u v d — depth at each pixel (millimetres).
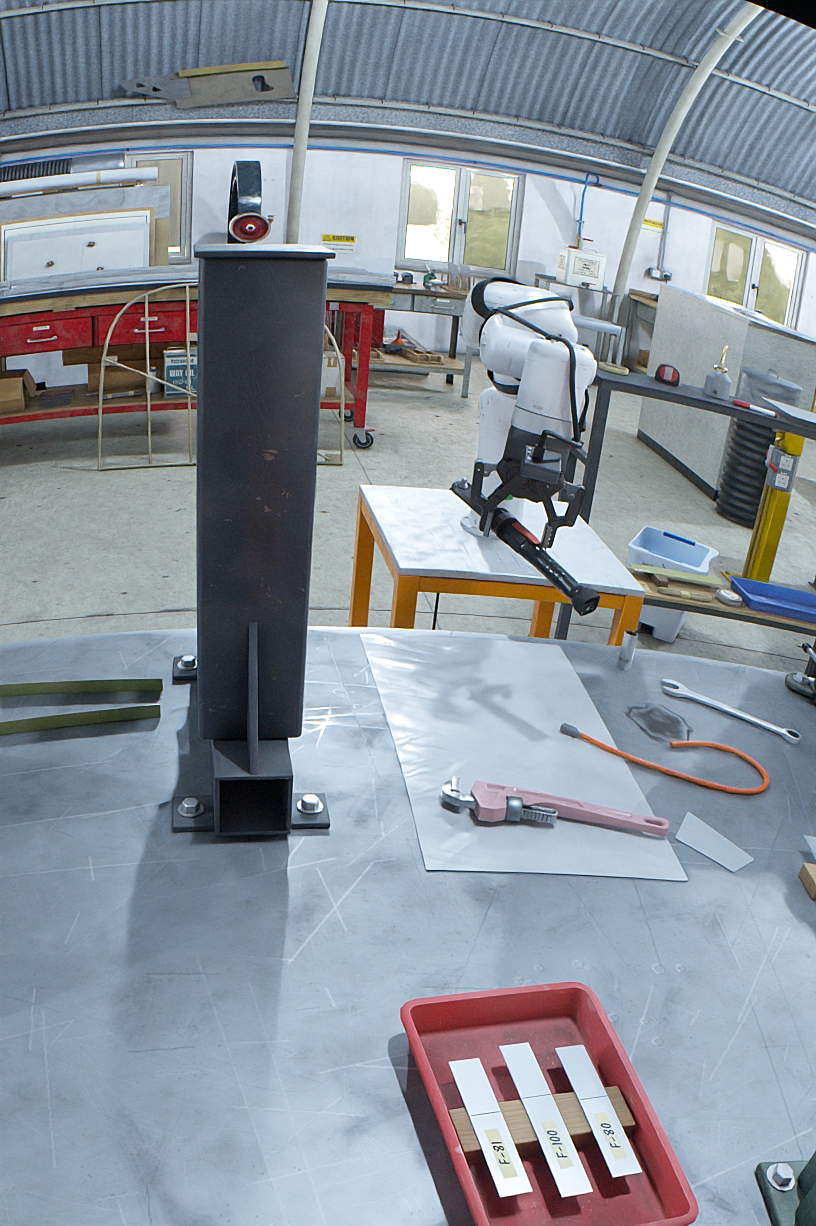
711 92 2981
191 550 3411
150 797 1185
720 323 3565
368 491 1770
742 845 1196
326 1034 994
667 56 2647
